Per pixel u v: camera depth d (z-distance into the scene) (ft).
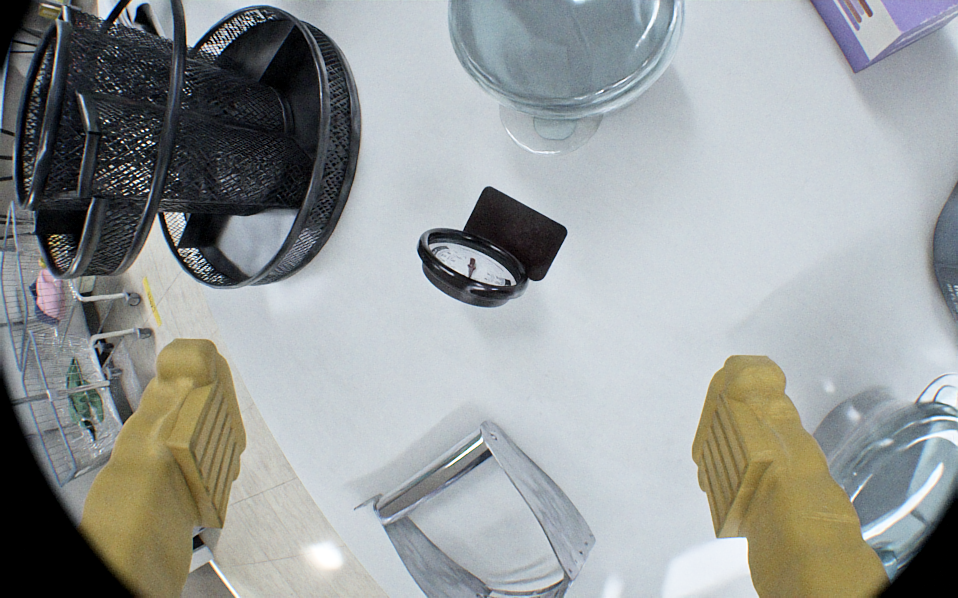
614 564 0.846
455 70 0.963
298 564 4.609
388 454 1.014
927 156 0.656
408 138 0.995
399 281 0.999
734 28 0.789
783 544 0.185
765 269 0.777
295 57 1.032
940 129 0.640
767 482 0.239
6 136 5.182
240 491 4.874
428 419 0.980
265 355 1.133
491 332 0.936
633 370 0.850
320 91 0.895
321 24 1.082
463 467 0.872
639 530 0.833
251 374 1.154
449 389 0.964
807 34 0.740
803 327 0.749
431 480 0.894
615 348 0.861
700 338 0.813
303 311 1.085
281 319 1.110
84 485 4.055
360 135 1.027
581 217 0.884
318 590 4.531
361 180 1.031
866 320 0.704
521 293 0.753
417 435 0.989
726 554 0.768
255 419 4.676
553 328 0.898
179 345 0.293
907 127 0.672
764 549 0.204
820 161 0.741
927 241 0.657
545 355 0.902
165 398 0.267
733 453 0.280
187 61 0.789
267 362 1.131
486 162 0.941
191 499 0.222
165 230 1.090
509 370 0.924
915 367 0.656
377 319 1.017
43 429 3.898
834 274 0.731
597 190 0.875
